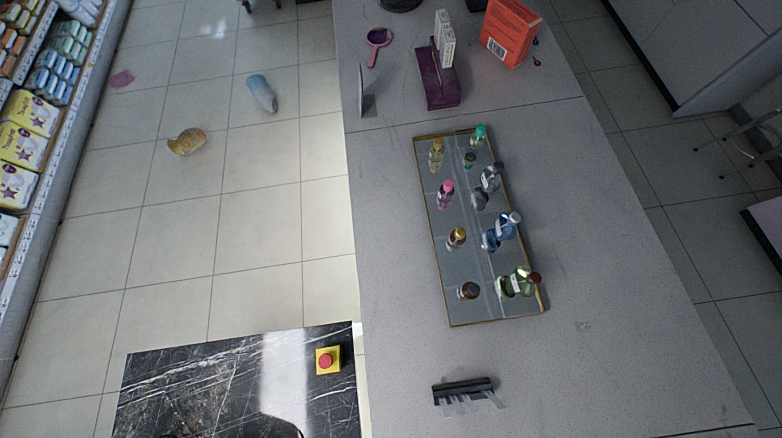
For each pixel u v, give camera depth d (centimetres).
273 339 86.8
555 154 90.2
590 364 68.4
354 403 79.2
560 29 236.8
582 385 66.9
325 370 77.9
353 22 119.7
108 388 157.2
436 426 65.8
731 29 156.1
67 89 215.2
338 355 79.2
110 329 169.1
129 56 259.1
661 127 195.9
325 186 195.7
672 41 187.3
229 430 78.7
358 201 88.5
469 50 109.4
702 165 183.6
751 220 165.4
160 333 166.4
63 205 201.2
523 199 85.2
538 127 94.4
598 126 93.0
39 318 174.3
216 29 265.4
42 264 184.4
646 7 201.0
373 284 78.8
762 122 180.6
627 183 85.0
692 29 174.8
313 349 85.0
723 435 61.9
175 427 79.8
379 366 71.2
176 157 213.2
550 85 100.6
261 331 163.2
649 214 173.9
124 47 264.3
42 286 181.9
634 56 220.9
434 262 80.0
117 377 159.0
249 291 172.2
